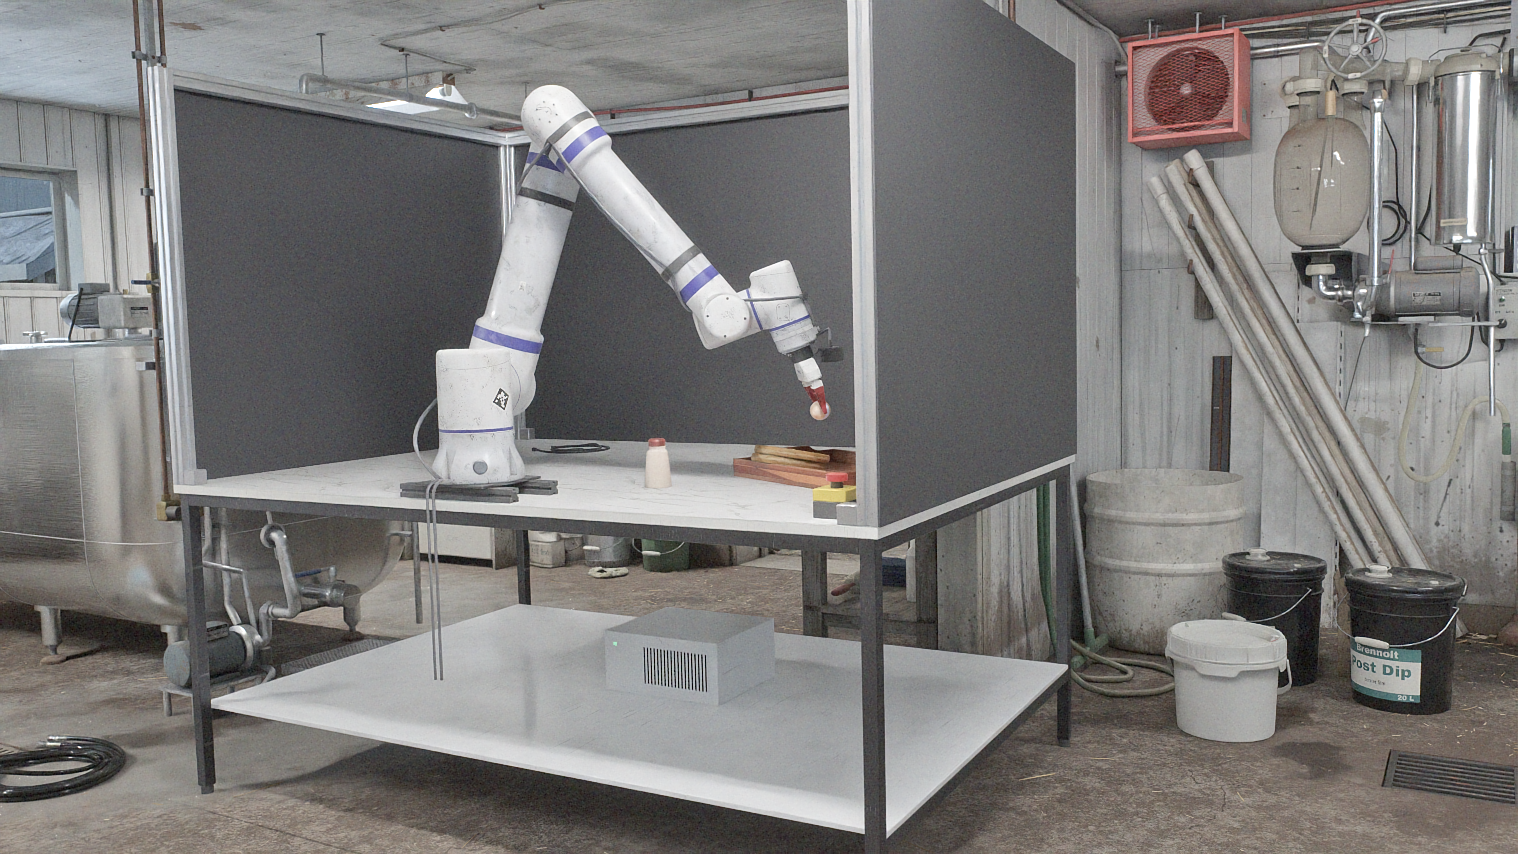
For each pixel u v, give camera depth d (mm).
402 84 5299
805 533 2203
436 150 3830
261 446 3282
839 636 4553
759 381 3713
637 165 3863
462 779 3172
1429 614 3464
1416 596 3451
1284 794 2940
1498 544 4343
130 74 5092
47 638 4416
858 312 2119
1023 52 2795
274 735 3564
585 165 2612
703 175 3750
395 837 2813
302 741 3504
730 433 3777
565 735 2799
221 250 3164
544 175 2742
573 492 2710
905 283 2209
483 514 2582
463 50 4812
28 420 4017
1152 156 4837
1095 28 4550
